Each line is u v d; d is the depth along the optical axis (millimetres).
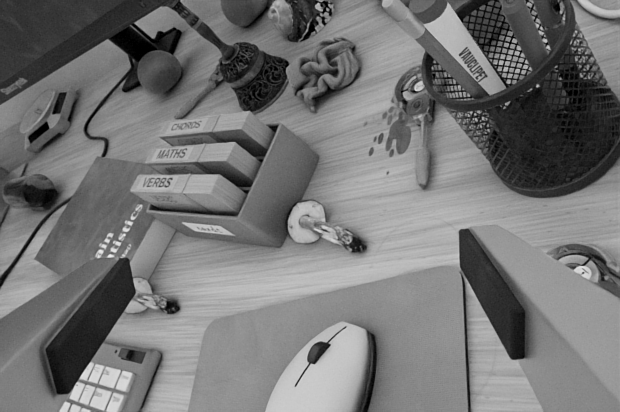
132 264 577
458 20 300
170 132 540
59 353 83
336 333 372
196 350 490
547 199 355
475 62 314
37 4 477
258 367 431
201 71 759
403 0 524
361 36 568
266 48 678
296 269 463
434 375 340
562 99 307
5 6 487
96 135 882
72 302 92
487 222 374
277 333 436
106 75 992
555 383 70
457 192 401
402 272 396
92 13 474
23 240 857
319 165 510
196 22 566
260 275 487
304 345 413
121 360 528
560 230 340
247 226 463
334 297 418
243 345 452
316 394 343
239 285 497
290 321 433
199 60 781
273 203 478
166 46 857
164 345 521
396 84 478
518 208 364
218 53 754
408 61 504
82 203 717
